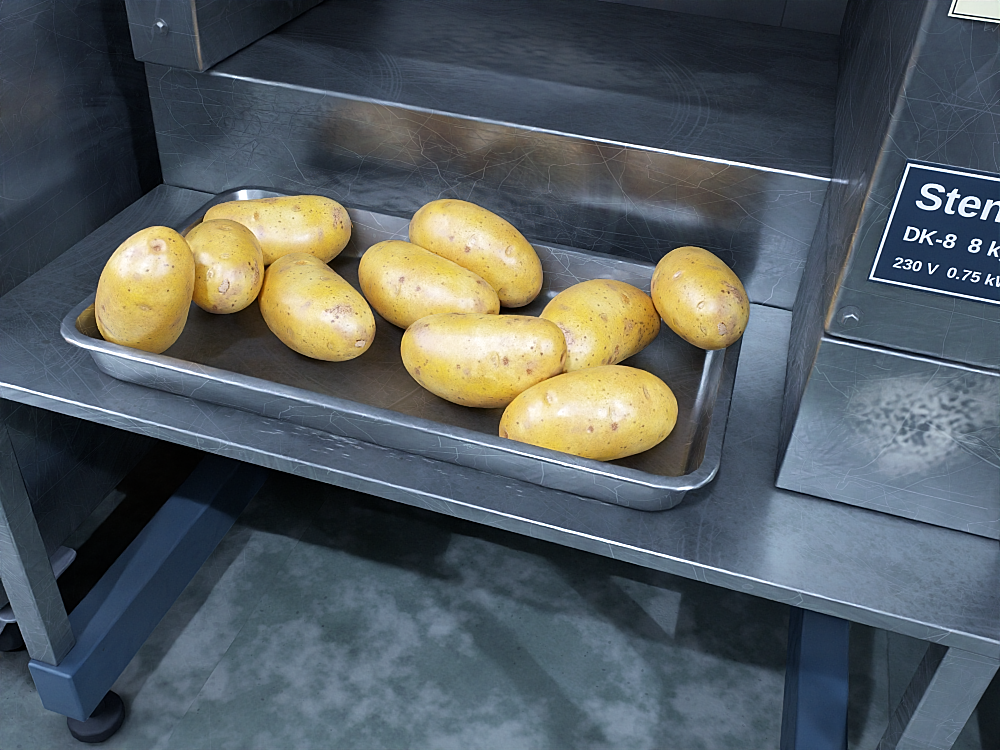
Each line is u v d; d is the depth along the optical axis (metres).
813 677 0.777
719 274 0.548
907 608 0.461
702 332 0.544
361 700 0.862
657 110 0.692
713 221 0.655
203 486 0.912
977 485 0.485
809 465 0.508
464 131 0.672
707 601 0.977
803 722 0.743
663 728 0.857
